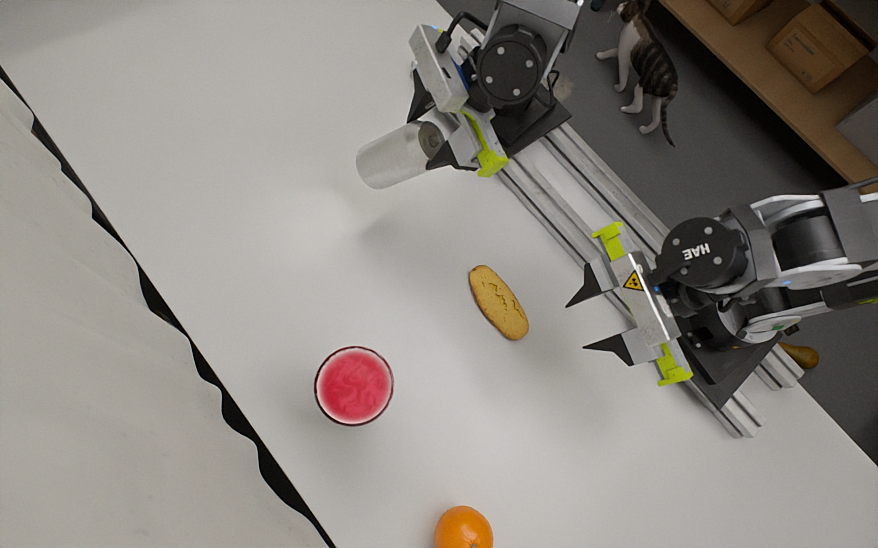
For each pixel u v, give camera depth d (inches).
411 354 27.79
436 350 28.13
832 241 16.07
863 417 63.60
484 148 21.21
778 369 29.98
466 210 31.81
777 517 28.29
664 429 28.94
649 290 17.90
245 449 21.80
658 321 17.60
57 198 19.33
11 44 30.13
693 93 79.39
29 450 6.93
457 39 37.00
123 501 9.09
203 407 21.64
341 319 27.77
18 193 16.37
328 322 27.58
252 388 25.62
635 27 68.31
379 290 28.80
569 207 31.45
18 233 12.25
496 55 17.18
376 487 25.01
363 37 35.40
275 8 34.88
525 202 32.49
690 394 30.05
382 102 33.66
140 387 14.91
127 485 9.50
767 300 24.00
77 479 7.84
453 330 28.75
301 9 35.28
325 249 29.09
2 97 26.04
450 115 33.58
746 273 16.88
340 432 25.63
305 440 25.19
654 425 28.92
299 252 28.73
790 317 23.50
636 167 71.66
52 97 29.38
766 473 29.12
